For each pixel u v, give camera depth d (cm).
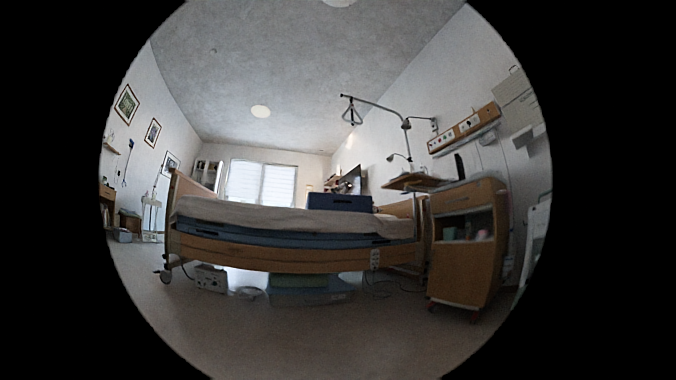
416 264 142.1
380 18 111.7
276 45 155.0
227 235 91.0
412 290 110.2
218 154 401.4
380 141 243.5
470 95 91.1
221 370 17.0
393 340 48.2
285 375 26.1
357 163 318.0
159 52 87.7
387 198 213.8
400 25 114.5
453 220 89.9
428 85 142.2
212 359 21.0
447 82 114.8
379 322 68.8
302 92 245.7
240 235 93.7
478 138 82.0
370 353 41.2
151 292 38.4
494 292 37.2
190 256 74.7
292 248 102.2
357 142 326.4
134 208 128.2
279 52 166.7
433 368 18.0
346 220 109.5
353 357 39.8
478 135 87.3
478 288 40.7
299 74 207.9
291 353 41.6
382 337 52.9
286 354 40.3
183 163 300.8
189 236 78.1
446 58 107.2
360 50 162.8
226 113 283.9
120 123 71.9
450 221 88.6
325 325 69.4
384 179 225.7
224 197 391.6
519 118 44.7
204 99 231.3
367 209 122.8
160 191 212.7
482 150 86.6
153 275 58.9
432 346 33.3
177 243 73.3
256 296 98.2
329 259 101.2
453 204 70.2
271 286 98.9
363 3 95.6
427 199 145.5
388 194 212.7
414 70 161.6
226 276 93.9
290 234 103.3
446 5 58.1
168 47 91.6
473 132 93.8
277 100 262.6
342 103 270.1
